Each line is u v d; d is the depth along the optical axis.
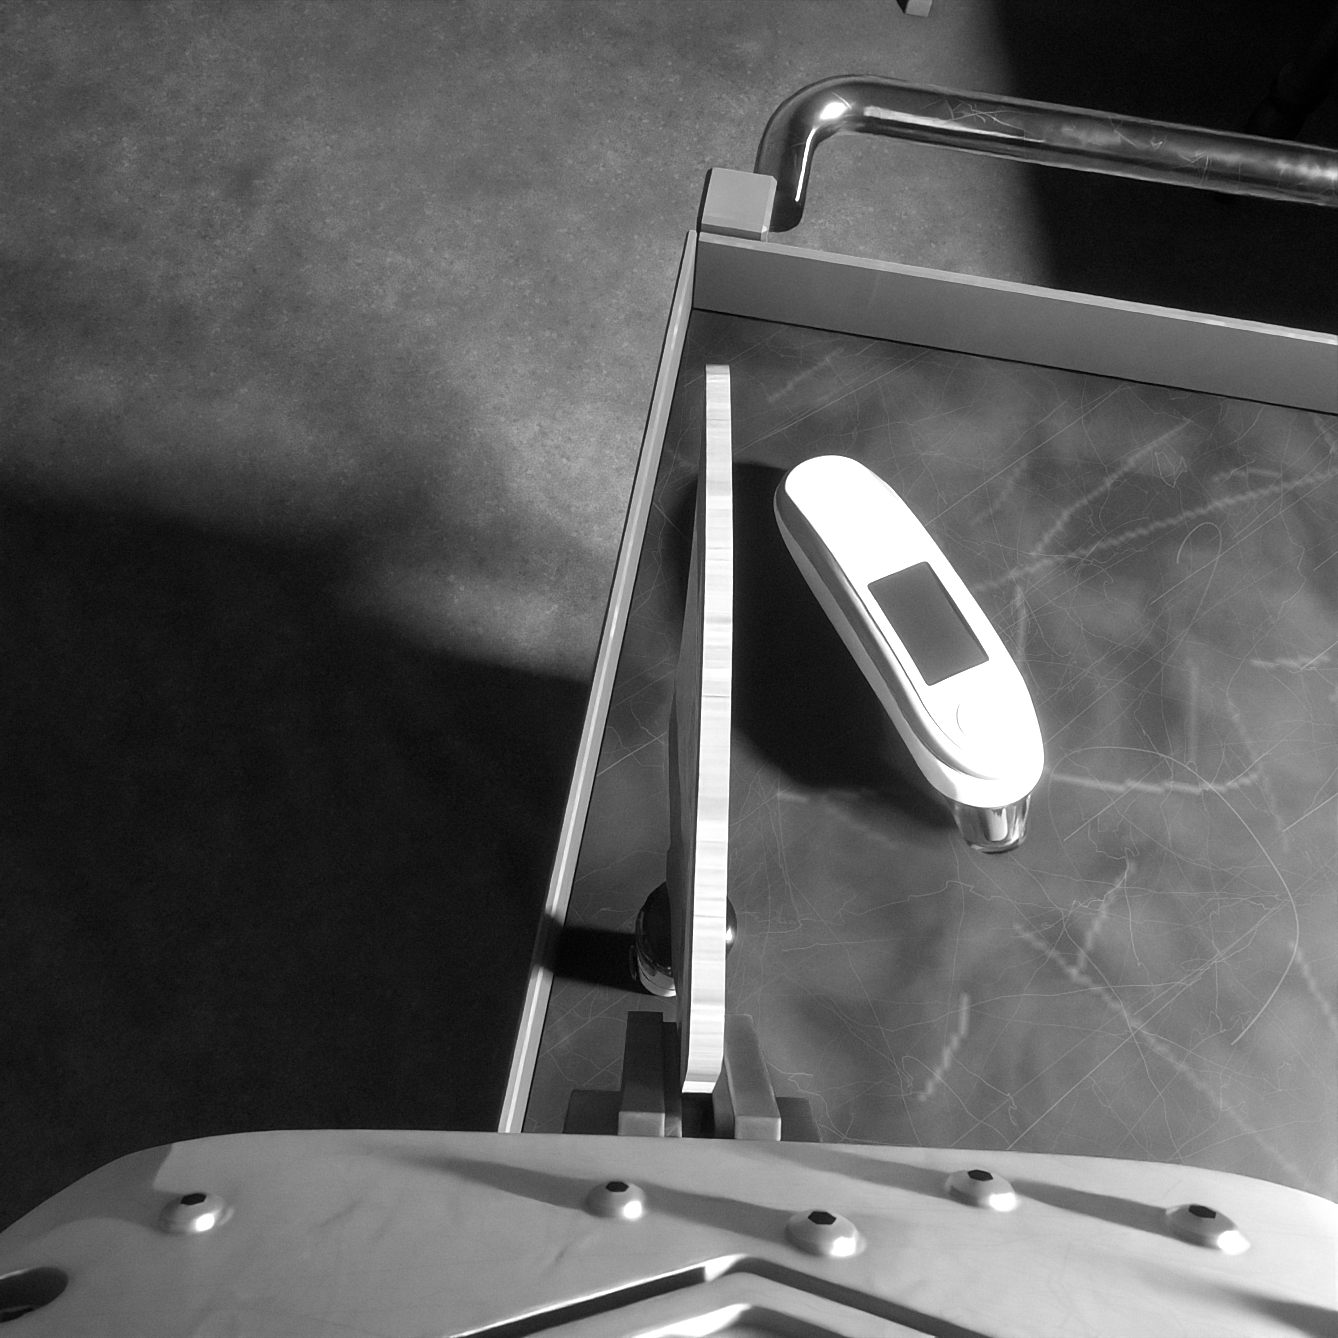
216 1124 1.080
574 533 1.293
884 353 0.419
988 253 1.436
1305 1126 0.334
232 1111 1.084
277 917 1.144
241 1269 0.062
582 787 0.326
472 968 1.133
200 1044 1.103
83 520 1.284
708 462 0.143
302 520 1.290
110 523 1.283
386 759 1.201
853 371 0.416
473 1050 1.107
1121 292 1.421
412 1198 0.070
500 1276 0.061
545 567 1.278
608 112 1.496
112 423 1.326
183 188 1.439
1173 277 1.430
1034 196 1.467
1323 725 0.375
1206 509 0.401
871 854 0.358
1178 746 0.372
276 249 1.412
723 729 0.122
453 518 1.295
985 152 0.425
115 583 1.259
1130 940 0.351
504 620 1.256
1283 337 0.380
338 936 1.140
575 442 1.332
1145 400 0.415
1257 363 0.395
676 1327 0.057
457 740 1.209
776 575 0.389
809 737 0.370
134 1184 0.072
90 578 1.261
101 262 1.399
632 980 0.343
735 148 1.482
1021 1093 0.335
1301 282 1.433
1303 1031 0.343
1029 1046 0.340
